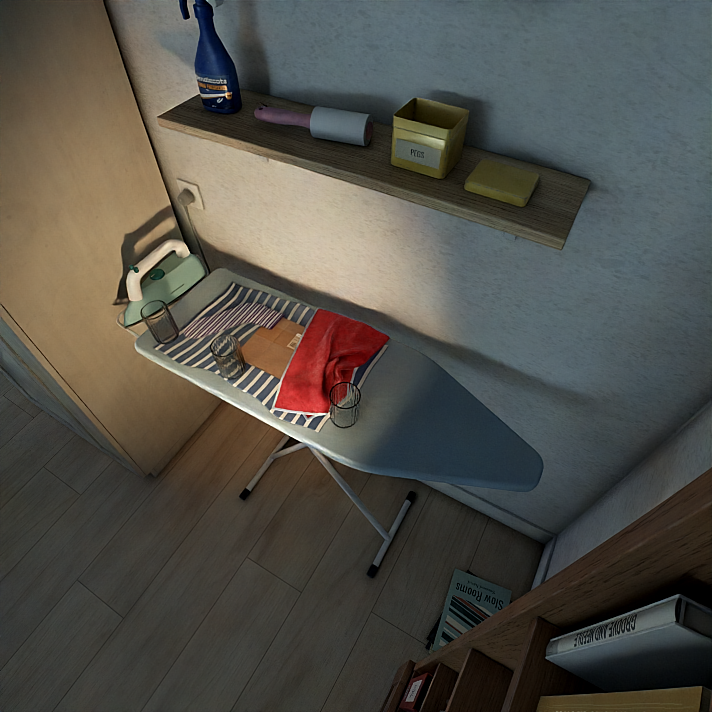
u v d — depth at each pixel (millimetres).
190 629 1519
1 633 1494
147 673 1435
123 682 1417
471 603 1555
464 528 1737
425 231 986
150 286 1220
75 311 1223
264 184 1133
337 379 1086
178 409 1819
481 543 1701
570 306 929
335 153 782
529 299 970
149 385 1610
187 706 1382
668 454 1005
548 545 1638
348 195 1023
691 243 723
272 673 1442
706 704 175
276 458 1918
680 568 226
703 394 907
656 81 600
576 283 885
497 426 1018
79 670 1434
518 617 410
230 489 1833
